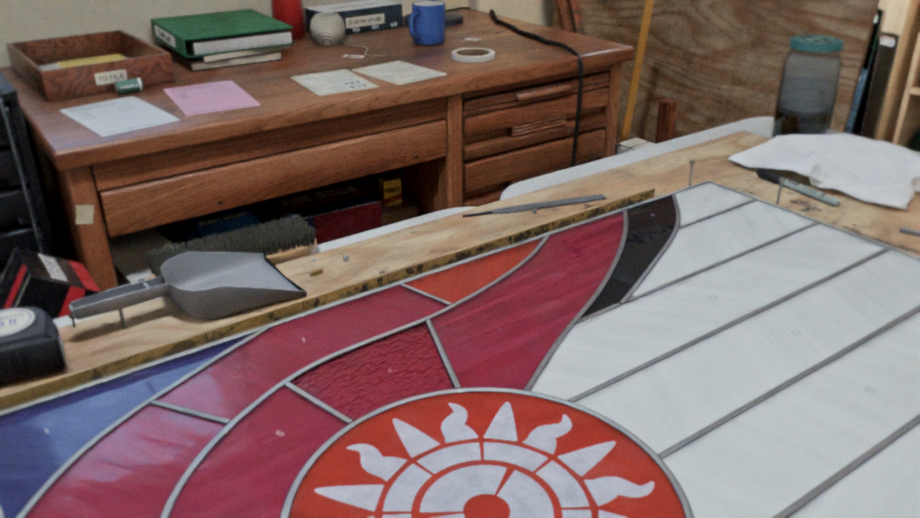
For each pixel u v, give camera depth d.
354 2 2.212
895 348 0.762
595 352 0.758
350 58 1.876
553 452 0.632
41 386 0.692
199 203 1.489
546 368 0.735
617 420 0.667
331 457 0.628
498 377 0.723
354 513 0.574
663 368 0.734
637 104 2.452
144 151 1.373
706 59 2.219
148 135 1.371
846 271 0.902
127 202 1.410
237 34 1.787
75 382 0.709
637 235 0.990
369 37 2.092
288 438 0.648
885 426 0.658
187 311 0.812
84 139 1.348
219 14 2.000
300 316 0.816
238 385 0.714
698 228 1.008
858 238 0.979
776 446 0.637
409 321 0.810
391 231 1.059
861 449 0.633
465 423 0.664
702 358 0.748
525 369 0.734
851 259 0.929
